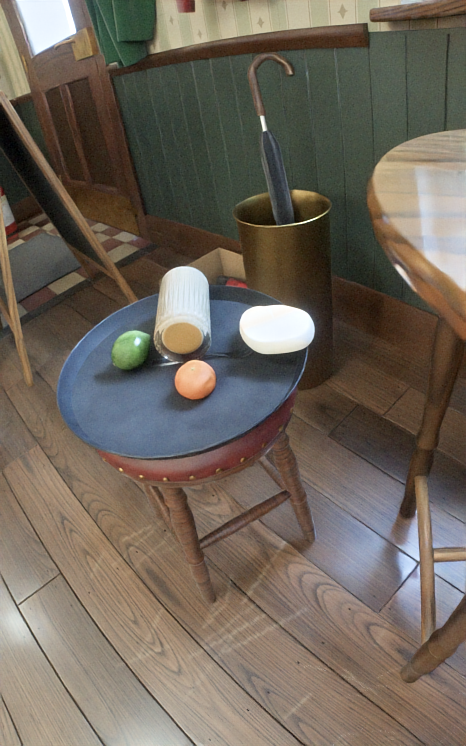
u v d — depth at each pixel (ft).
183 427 1.764
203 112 4.290
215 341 2.136
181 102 4.424
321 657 2.319
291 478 2.386
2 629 2.632
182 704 2.202
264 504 2.455
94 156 6.656
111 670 2.394
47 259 7.136
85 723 2.132
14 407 4.424
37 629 2.631
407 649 2.245
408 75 2.521
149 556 2.995
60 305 5.831
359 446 3.421
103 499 3.410
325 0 2.543
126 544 3.088
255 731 2.035
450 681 2.037
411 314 3.842
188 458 1.748
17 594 2.844
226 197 4.913
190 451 1.581
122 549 3.061
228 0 3.086
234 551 2.943
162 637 2.544
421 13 2.019
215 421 1.762
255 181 4.407
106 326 2.321
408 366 3.972
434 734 1.849
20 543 3.178
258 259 3.151
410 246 0.764
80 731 2.095
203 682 2.297
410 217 0.849
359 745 1.886
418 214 0.857
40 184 4.193
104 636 2.578
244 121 3.971
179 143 4.918
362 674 2.192
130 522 3.223
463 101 2.361
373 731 1.928
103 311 5.494
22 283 6.623
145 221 6.560
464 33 2.085
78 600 2.787
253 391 1.851
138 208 6.486
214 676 2.319
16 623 2.667
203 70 3.874
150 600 2.746
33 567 3.009
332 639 2.391
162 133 5.030
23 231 8.723
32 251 7.600
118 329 2.348
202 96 4.138
